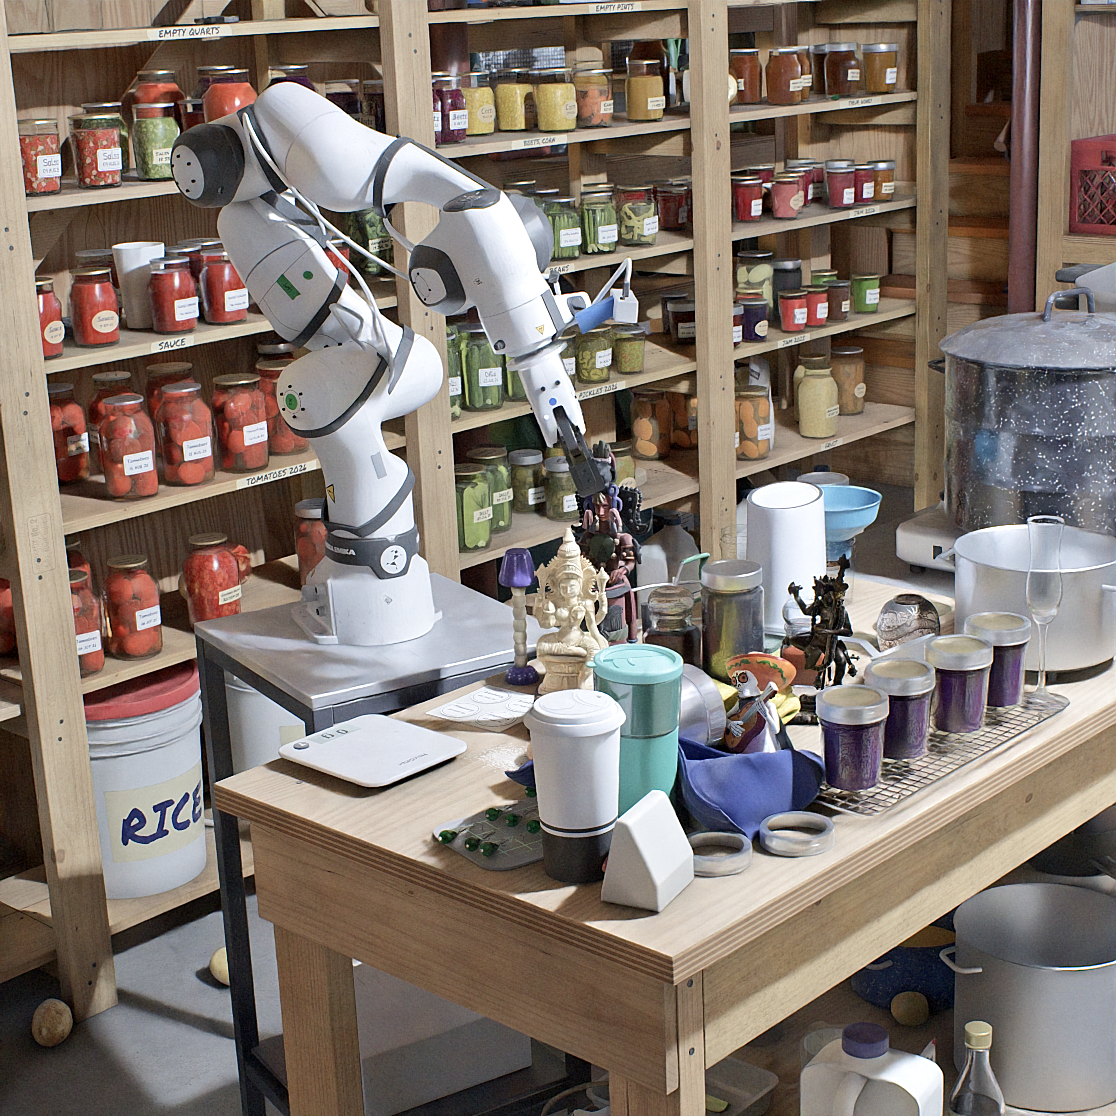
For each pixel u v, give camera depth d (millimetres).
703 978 1831
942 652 2130
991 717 2259
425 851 1974
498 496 4140
